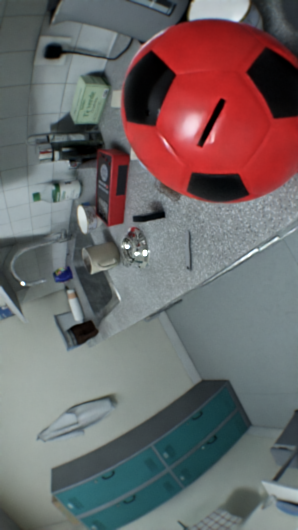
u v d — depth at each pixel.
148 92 0.096
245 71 0.070
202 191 0.139
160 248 0.460
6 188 0.628
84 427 1.379
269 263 1.150
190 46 0.072
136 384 1.809
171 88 0.087
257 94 0.076
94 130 0.550
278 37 0.123
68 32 0.271
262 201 0.245
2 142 0.465
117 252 0.629
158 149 0.120
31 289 1.539
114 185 0.473
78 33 0.286
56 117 0.501
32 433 1.223
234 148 0.098
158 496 0.971
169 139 0.109
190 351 2.095
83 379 1.647
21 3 0.135
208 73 0.075
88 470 1.018
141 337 2.049
